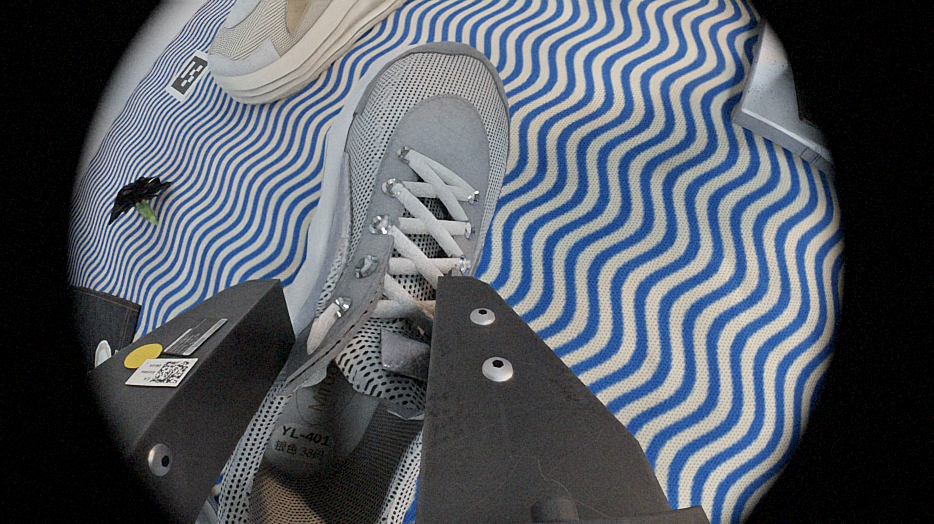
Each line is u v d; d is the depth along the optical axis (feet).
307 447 0.542
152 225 1.086
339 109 0.999
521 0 0.958
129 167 1.248
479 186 0.509
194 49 1.386
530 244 0.739
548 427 0.174
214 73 0.959
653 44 0.809
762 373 0.558
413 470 0.402
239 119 1.115
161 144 1.218
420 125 0.470
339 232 0.436
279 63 0.959
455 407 0.187
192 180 1.090
